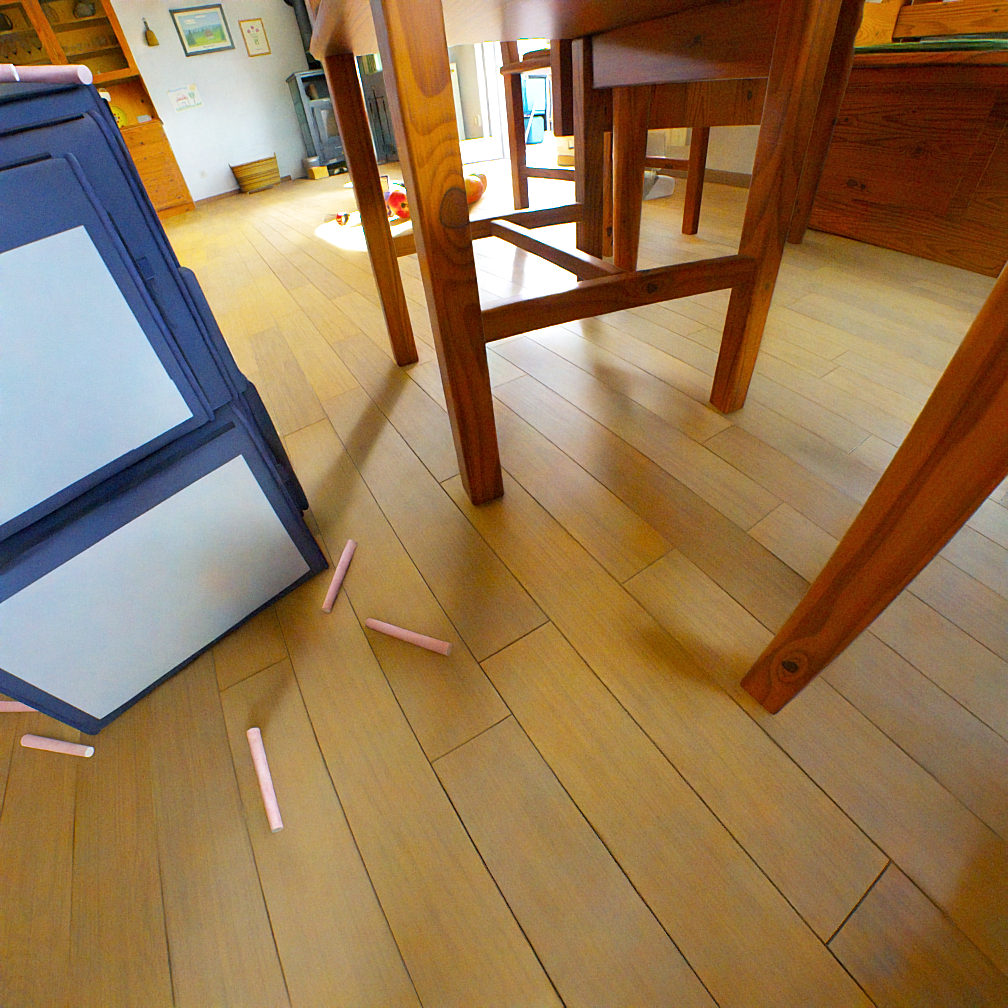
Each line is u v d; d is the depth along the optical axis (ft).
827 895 0.697
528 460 1.713
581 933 0.717
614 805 0.879
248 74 12.560
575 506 1.525
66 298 0.645
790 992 0.607
